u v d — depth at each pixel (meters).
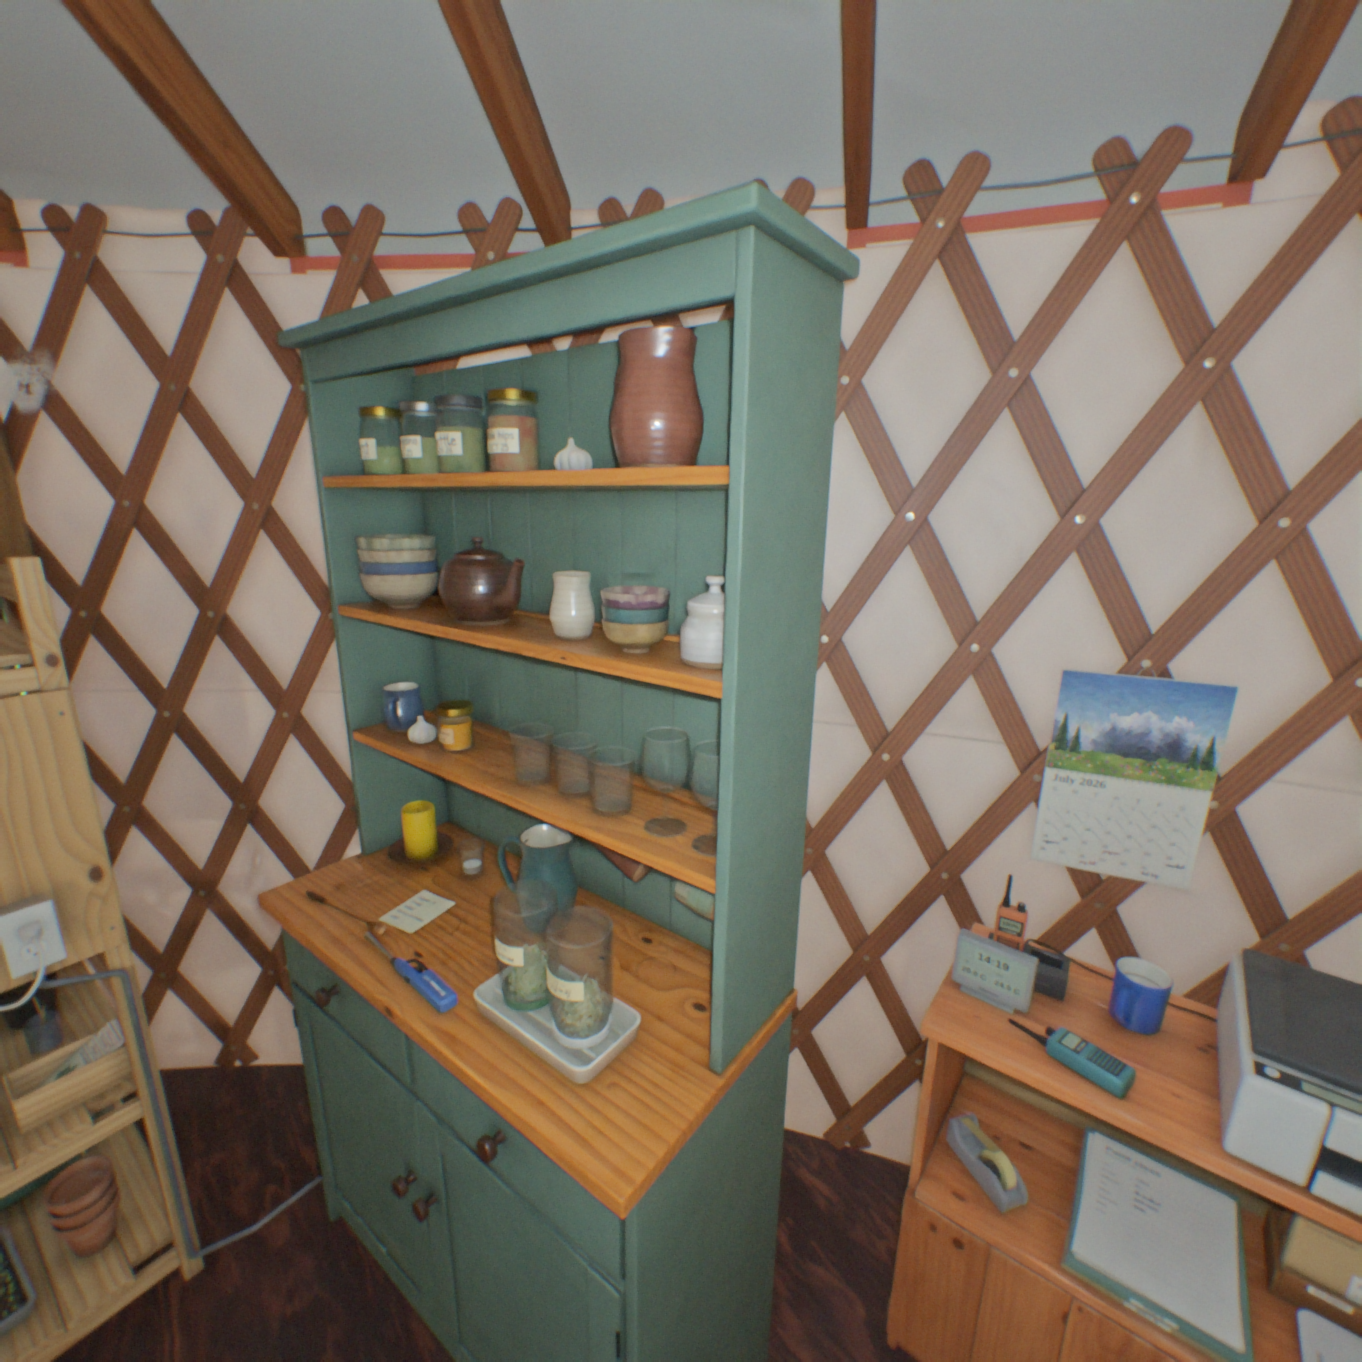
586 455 0.988
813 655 0.943
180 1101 1.899
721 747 0.814
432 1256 1.216
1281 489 1.124
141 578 1.652
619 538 1.129
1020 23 0.969
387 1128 1.245
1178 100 1.050
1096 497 1.224
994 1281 1.166
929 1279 1.250
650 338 0.808
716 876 0.862
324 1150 1.484
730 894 0.863
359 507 1.350
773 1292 1.458
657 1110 0.877
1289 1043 0.912
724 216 0.648
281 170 1.353
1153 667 1.251
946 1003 1.183
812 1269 1.503
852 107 1.009
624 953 1.182
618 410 0.840
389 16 1.040
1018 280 1.221
